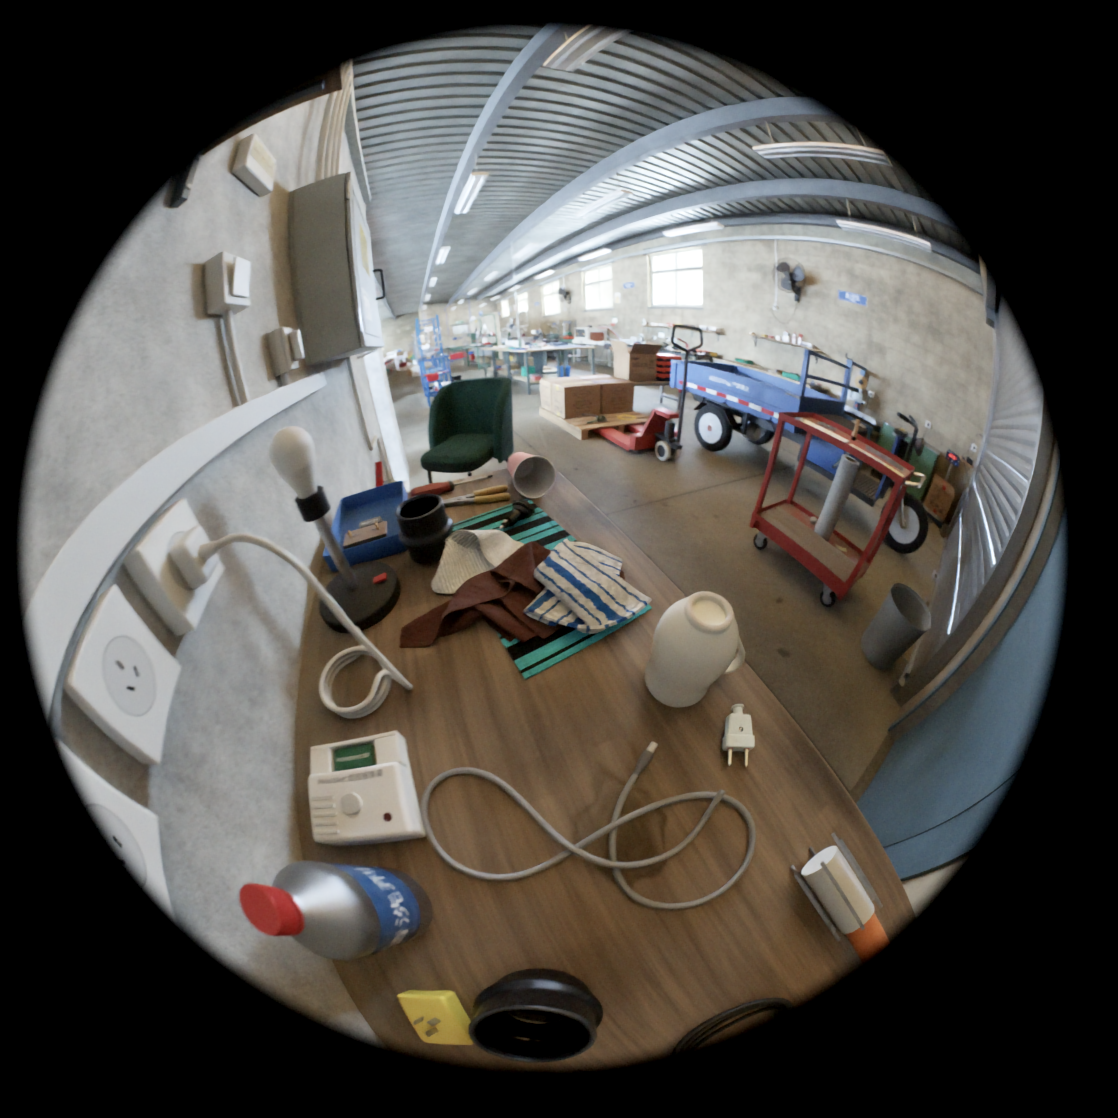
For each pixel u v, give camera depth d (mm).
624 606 389
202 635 176
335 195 306
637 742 273
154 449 129
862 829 119
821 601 1287
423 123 872
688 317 5193
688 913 126
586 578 415
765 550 1670
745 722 256
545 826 208
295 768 234
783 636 1190
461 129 1124
